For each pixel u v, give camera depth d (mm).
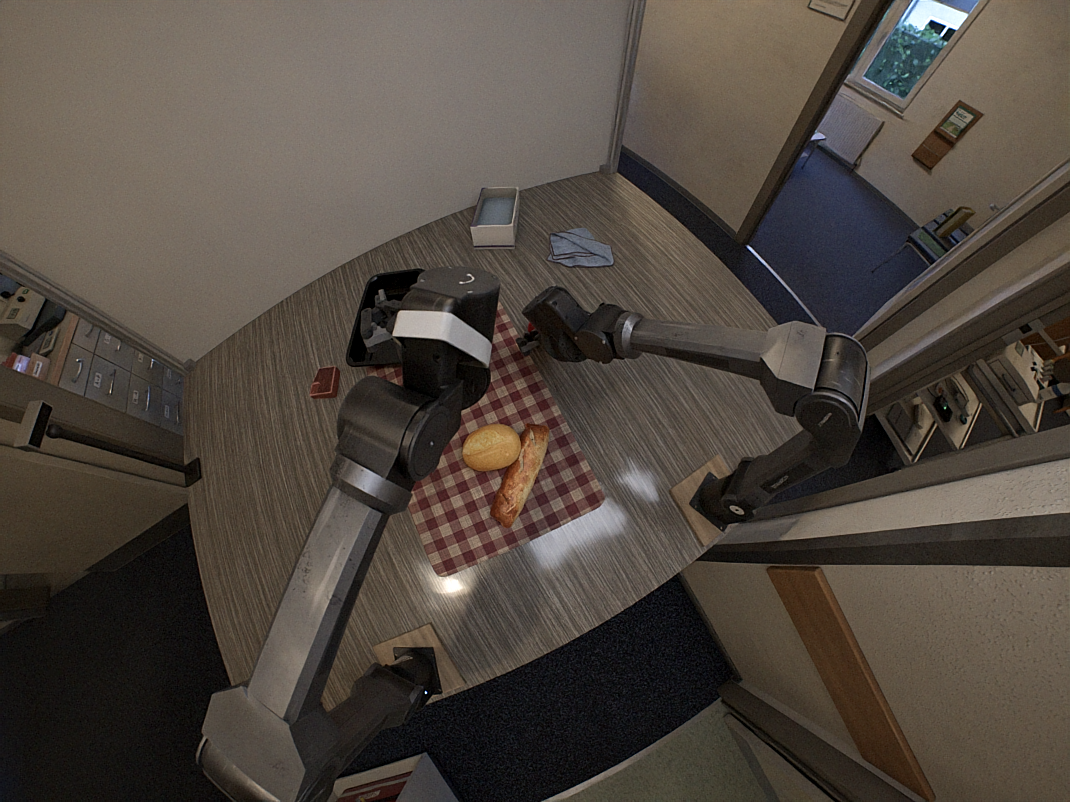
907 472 421
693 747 987
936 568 263
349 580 165
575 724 1067
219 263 587
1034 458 201
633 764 976
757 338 269
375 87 478
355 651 494
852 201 2512
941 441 1463
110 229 363
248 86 349
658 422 654
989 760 194
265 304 772
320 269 803
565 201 910
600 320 398
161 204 402
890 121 2073
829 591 470
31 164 217
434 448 218
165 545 1290
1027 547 161
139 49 218
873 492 471
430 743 1024
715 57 1272
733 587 878
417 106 560
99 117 242
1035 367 697
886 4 571
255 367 721
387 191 722
